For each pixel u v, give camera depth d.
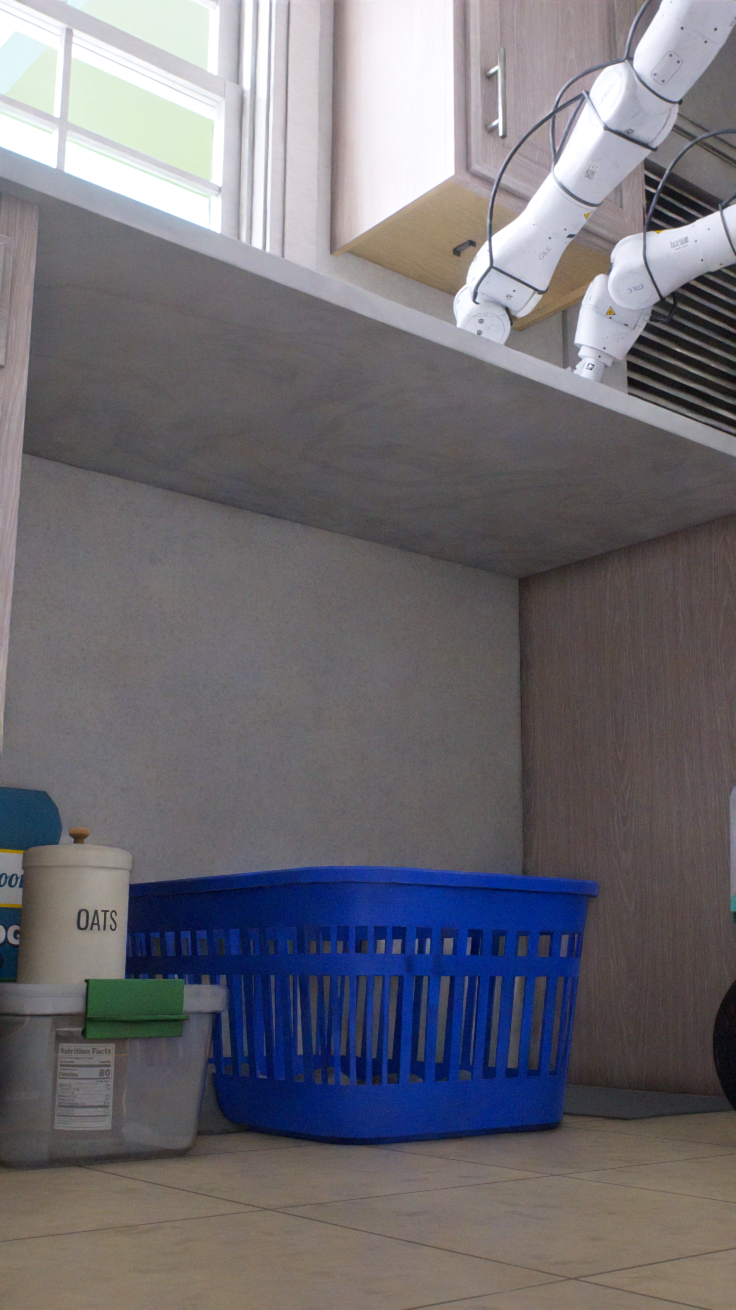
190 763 2.023
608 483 2.041
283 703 2.149
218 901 1.589
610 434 1.858
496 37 2.233
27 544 1.919
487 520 2.209
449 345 1.603
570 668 2.394
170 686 2.025
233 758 2.072
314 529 2.251
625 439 1.875
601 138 1.823
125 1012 1.272
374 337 1.580
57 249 1.393
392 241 2.372
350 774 2.208
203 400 1.755
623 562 2.336
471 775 2.375
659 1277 0.796
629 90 1.782
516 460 1.953
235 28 2.456
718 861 2.092
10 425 1.252
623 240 2.148
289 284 1.463
